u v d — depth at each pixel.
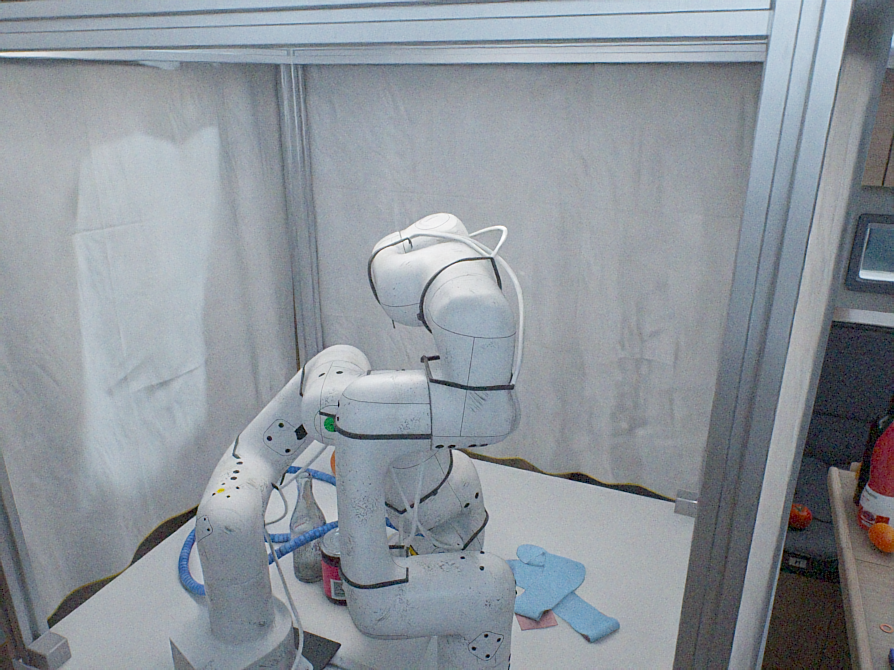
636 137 1.200
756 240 0.427
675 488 1.374
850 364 2.117
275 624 0.900
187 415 1.292
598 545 1.249
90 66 1.009
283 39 0.509
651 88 1.169
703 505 0.498
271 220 1.464
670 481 1.375
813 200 0.407
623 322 1.316
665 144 1.191
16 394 0.988
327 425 0.761
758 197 0.418
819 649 1.877
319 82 1.403
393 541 0.902
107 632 1.052
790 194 0.412
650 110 1.181
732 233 1.180
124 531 1.183
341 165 1.447
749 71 1.095
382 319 1.518
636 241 1.261
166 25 0.555
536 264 1.353
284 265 1.538
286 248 1.532
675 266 1.246
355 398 0.643
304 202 1.449
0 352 0.958
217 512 0.803
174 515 1.326
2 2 0.604
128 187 1.099
